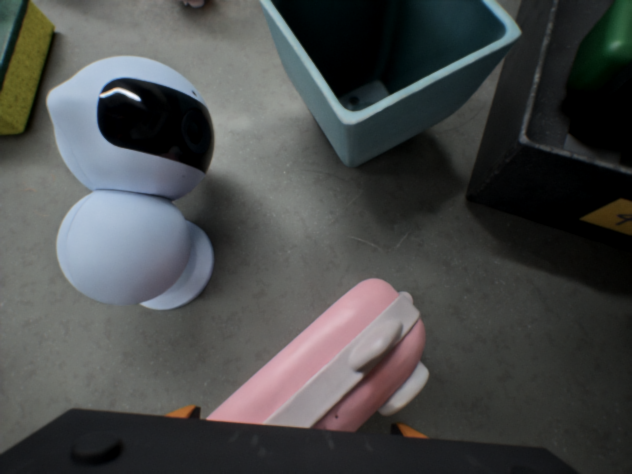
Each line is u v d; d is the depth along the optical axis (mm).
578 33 251
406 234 220
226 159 245
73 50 284
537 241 213
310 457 53
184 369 206
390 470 52
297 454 54
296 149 243
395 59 231
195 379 204
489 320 201
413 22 205
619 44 185
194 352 208
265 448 55
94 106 145
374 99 243
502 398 189
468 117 241
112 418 60
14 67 250
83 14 295
